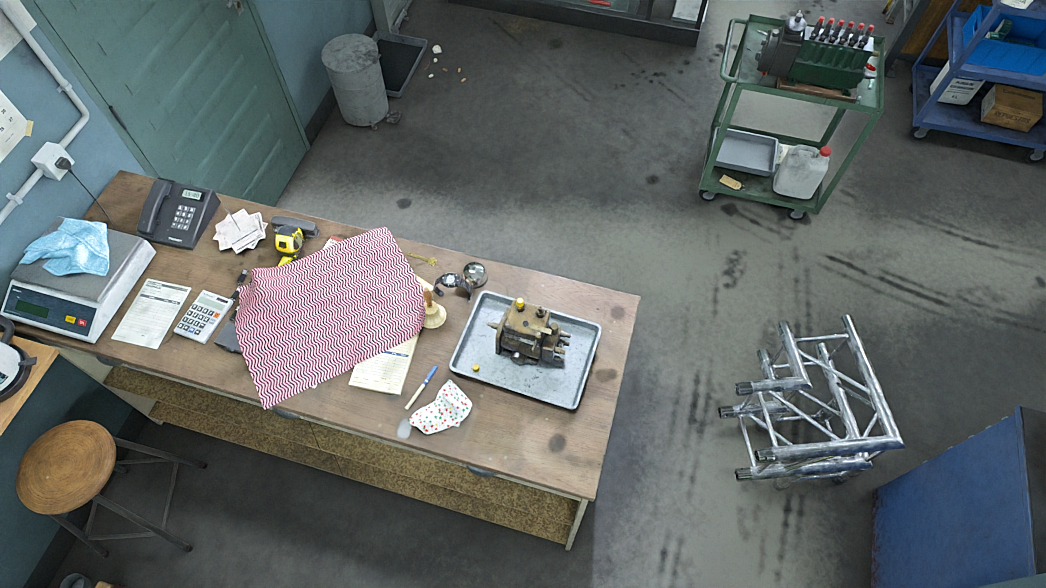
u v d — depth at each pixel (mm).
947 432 2737
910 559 2219
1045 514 1705
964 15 3342
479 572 2483
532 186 3425
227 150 2891
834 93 2614
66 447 2112
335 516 2593
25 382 1869
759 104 3707
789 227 3275
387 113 3704
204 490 2650
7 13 1790
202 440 2755
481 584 2462
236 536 2559
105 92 2189
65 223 2029
